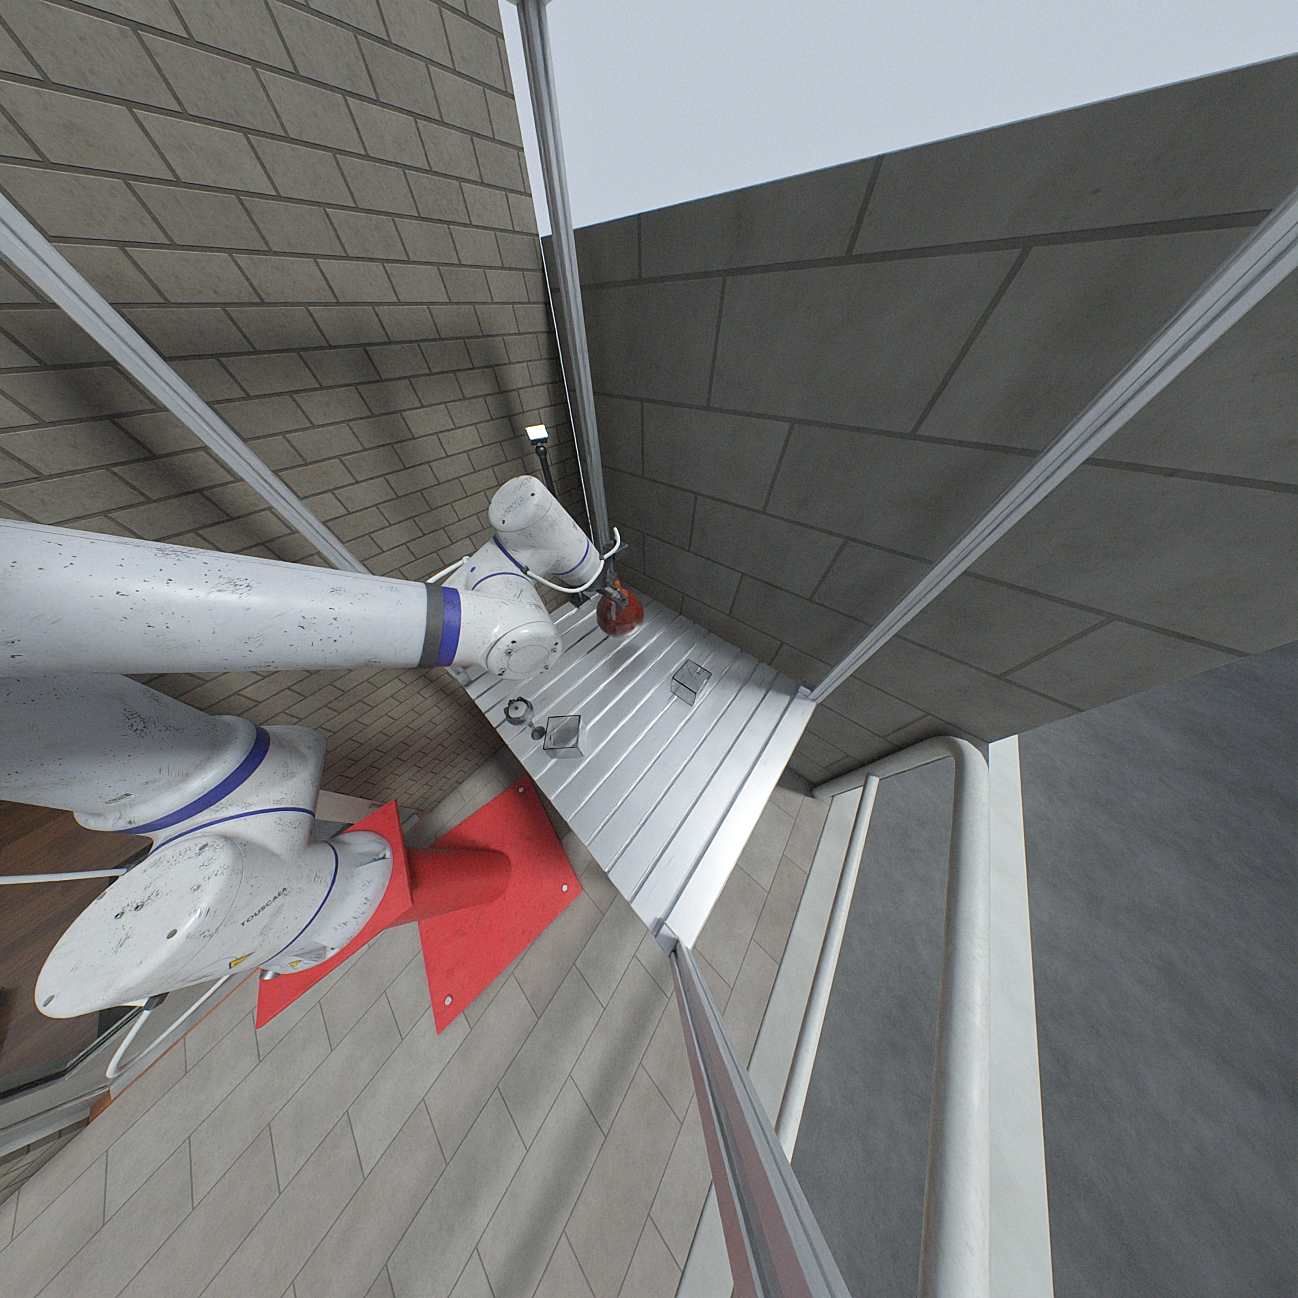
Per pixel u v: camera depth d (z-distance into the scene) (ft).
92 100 0.992
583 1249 2.150
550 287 2.240
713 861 1.742
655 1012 2.871
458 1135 2.464
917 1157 2.542
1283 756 4.651
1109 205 0.919
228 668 0.703
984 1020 1.237
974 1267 0.919
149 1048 1.259
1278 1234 2.298
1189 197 0.850
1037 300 1.081
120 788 1.097
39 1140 2.354
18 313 1.049
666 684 2.580
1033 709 1.883
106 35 0.967
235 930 1.191
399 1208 2.267
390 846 1.939
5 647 0.501
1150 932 3.404
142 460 1.349
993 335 1.180
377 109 1.387
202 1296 2.078
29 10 0.889
